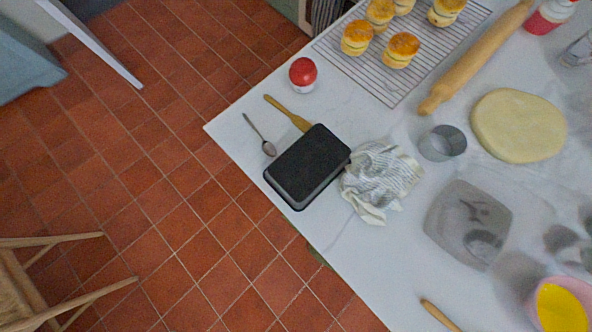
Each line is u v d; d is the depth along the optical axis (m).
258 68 1.618
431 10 0.491
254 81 1.581
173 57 1.655
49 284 1.177
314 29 1.390
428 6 0.545
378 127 0.443
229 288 1.153
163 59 1.649
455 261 0.362
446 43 0.508
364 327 1.093
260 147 0.432
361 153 0.400
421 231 0.377
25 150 1.422
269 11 1.797
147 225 1.263
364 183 0.369
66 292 1.163
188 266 1.190
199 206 1.293
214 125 0.449
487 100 0.435
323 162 0.365
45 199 1.320
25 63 1.413
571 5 0.458
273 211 1.277
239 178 1.345
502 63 0.487
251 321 1.106
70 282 1.178
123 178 1.355
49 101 1.537
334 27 0.507
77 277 1.184
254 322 1.104
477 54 0.438
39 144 1.434
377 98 0.445
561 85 0.466
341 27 0.506
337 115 0.453
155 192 1.324
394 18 0.535
